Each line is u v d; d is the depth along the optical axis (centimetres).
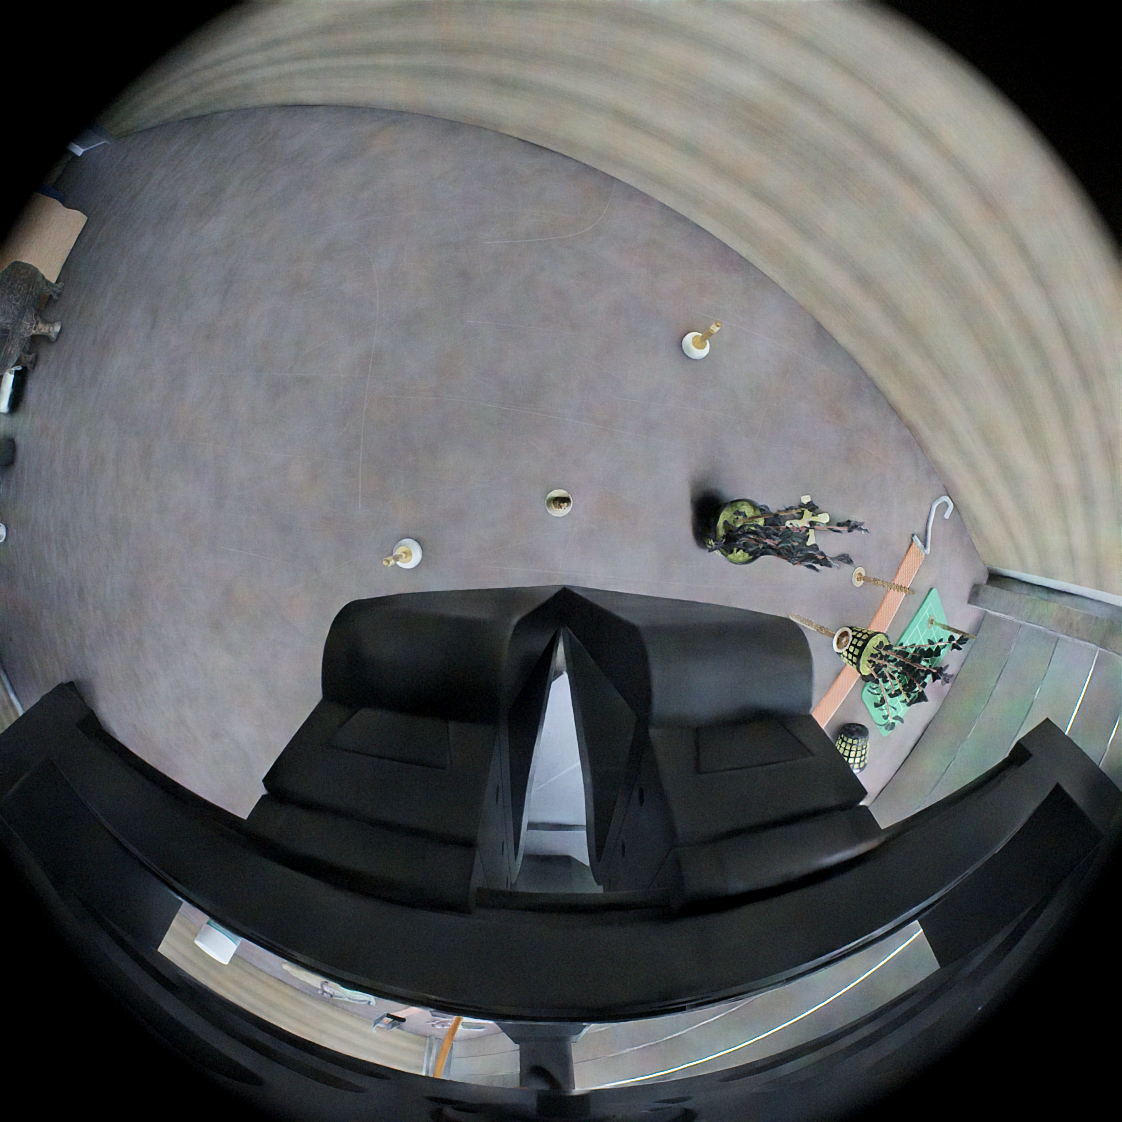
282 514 28.3
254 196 22.2
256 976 38.9
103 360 22.6
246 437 27.0
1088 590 14.7
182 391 25.5
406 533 29.3
